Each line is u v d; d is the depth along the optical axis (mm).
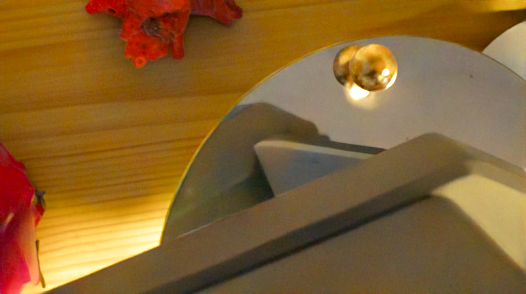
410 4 405
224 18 377
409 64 182
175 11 350
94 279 118
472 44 414
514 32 401
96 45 368
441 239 81
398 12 404
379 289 76
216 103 383
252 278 95
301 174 178
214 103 383
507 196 97
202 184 171
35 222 332
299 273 90
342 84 179
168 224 169
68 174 367
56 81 364
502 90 188
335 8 396
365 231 94
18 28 359
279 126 176
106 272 119
